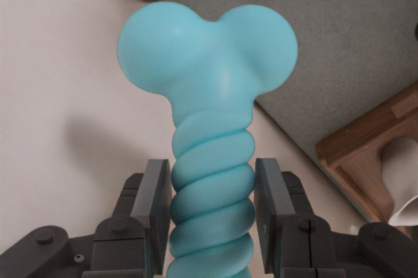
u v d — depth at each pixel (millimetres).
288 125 409
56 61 195
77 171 170
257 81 128
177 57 119
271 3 314
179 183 118
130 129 220
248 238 116
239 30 122
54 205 149
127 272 64
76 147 178
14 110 155
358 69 355
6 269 68
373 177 455
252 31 122
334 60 350
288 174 120
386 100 377
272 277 258
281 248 82
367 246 76
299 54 349
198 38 121
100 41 240
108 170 188
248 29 122
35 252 74
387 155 398
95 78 217
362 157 431
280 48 124
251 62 124
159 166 118
